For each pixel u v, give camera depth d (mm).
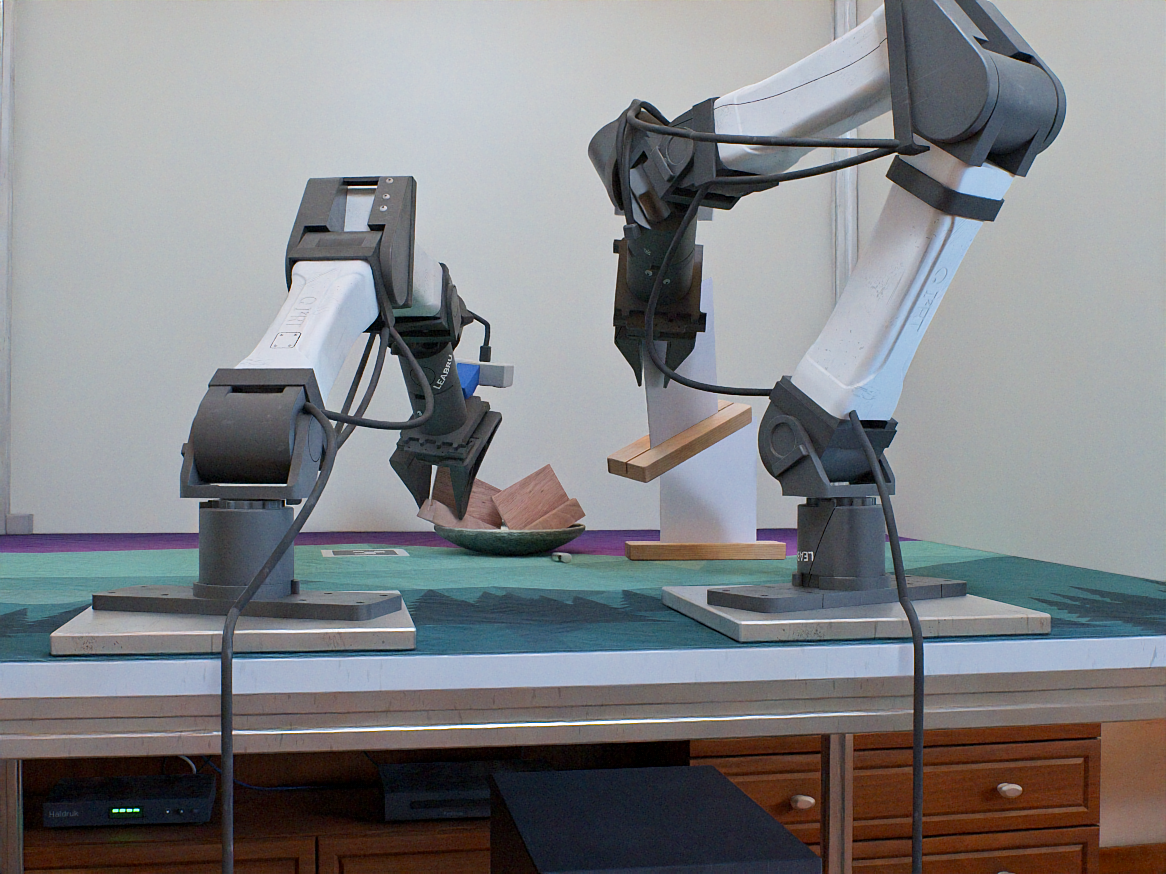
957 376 1692
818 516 977
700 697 871
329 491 1918
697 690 870
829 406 968
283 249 1908
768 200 2026
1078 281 1413
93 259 1865
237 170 1898
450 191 1948
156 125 1880
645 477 1262
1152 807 2889
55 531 1855
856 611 930
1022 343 1530
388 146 1933
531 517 1591
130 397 1873
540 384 1968
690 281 1203
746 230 2021
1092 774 2429
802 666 872
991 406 1603
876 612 924
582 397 1978
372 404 1928
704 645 871
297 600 896
